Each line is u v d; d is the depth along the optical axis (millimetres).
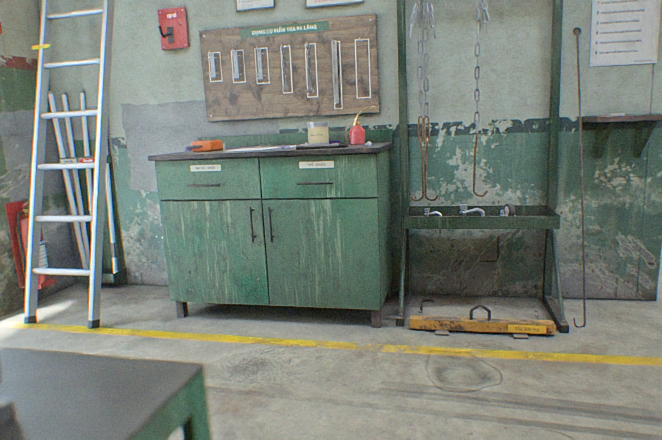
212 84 2763
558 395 1690
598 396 1670
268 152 2227
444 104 2533
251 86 2715
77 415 423
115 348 2237
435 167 2607
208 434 521
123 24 2841
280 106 2701
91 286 2452
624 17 2268
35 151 2585
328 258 2287
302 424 1600
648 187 2393
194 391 492
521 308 2487
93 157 2915
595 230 2489
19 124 2817
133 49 2858
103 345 2274
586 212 2482
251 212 2286
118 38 2866
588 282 2548
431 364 1958
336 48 2541
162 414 436
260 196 2301
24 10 2841
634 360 1899
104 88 2528
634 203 2422
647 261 2462
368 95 2582
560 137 2439
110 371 501
